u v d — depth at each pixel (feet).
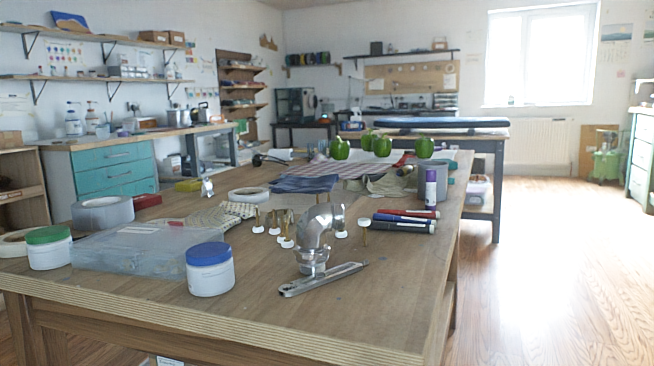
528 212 12.306
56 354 2.850
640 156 12.135
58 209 8.490
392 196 3.601
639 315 6.651
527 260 8.917
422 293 1.879
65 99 10.014
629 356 5.665
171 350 2.266
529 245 9.753
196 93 14.348
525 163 17.171
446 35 17.592
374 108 18.318
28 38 9.155
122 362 5.963
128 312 1.978
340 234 2.633
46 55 9.539
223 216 2.996
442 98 18.071
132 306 1.958
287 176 4.372
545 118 16.555
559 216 11.819
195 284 1.913
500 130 10.749
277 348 1.678
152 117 11.569
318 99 20.378
